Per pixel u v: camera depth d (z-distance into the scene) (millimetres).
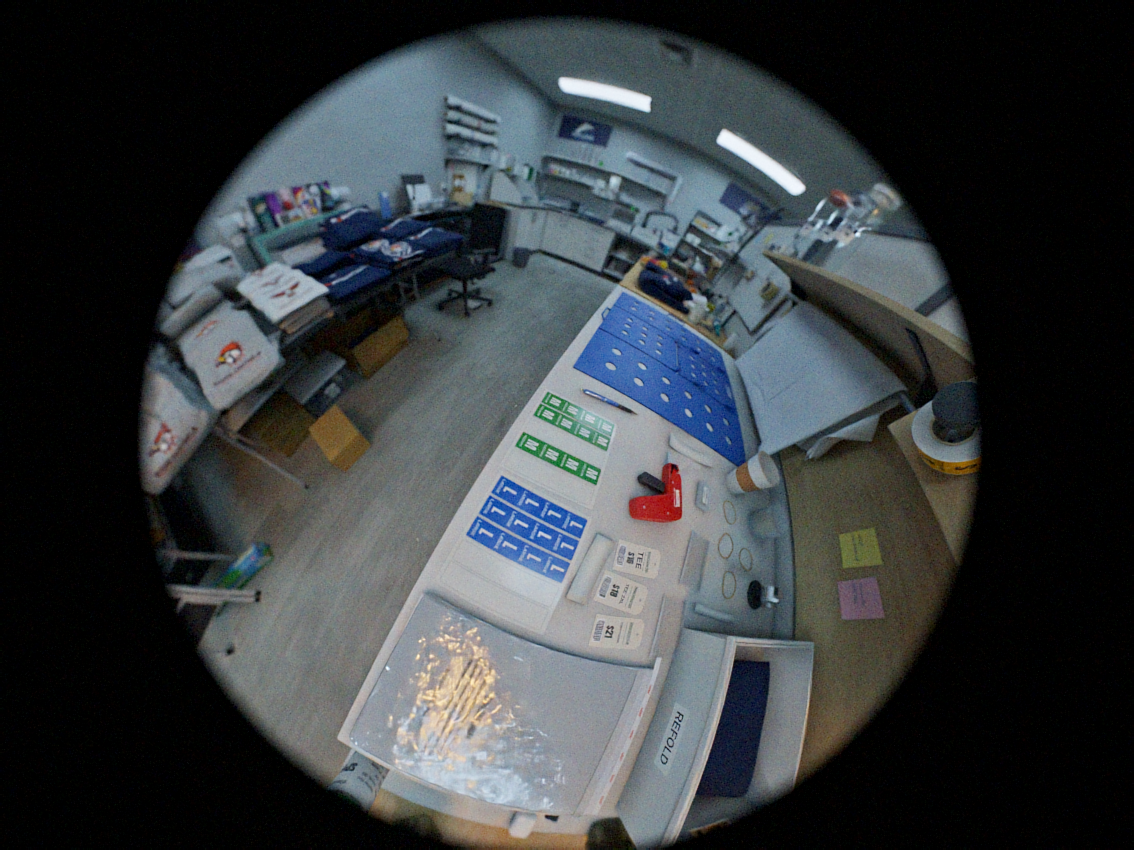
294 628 460
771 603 271
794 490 402
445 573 233
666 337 719
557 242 3081
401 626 181
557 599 254
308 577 613
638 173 2071
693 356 714
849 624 145
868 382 222
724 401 624
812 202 975
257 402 734
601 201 2649
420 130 800
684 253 2601
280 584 525
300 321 497
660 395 519
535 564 271
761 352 624
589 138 1803
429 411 1284
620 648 231
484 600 230
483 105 934
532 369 1695
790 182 923
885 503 173
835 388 306
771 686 184
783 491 451
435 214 1244
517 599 242
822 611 202
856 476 248
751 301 867
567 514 318
